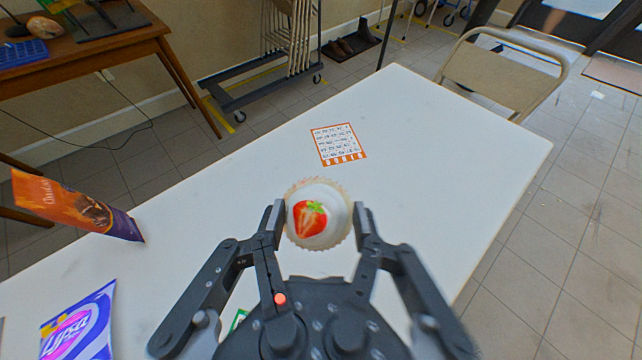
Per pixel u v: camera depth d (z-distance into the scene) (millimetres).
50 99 1234
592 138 1629
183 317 87
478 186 494
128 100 1402
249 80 1964
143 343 324
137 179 1344
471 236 427
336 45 2244
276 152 539
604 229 1218
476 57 873
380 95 680
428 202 468
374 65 2153
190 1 1370
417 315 98
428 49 2361
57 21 930
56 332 314
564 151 1548
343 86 1942
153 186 1318
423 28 2660
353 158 533
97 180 1334
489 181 502
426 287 102
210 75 1741
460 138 580
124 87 1427
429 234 428
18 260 1065
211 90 1608
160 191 1299
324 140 565
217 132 1490
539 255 1129
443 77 977
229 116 1687
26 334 327
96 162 1411
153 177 1354
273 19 1659
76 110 1340
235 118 1580
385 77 737
